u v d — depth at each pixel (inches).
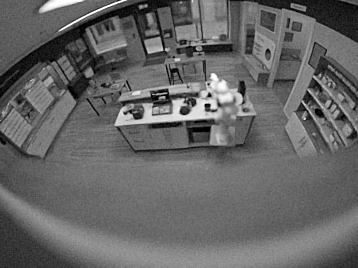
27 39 46.80
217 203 13.84
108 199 16.02
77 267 3.48
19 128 104.87
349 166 11.01
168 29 199.05
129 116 89.58
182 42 213.03
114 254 7.44
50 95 150.14
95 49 231.14
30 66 115.50
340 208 8.62
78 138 139.67
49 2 18.98
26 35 37.59
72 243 6.92
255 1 113.25
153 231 12.95
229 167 16.26
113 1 85.38
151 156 109.71
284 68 129.31
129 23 195.19
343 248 2.30
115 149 120.47
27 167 22.04
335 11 30.87
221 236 11.51
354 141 33.78
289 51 123.90
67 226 13.98
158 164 104.10
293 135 86.35
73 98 180.55
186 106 85.88
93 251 6.76
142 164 106.30
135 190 16.42
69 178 18.88
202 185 15.51
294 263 3.56
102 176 18.38
